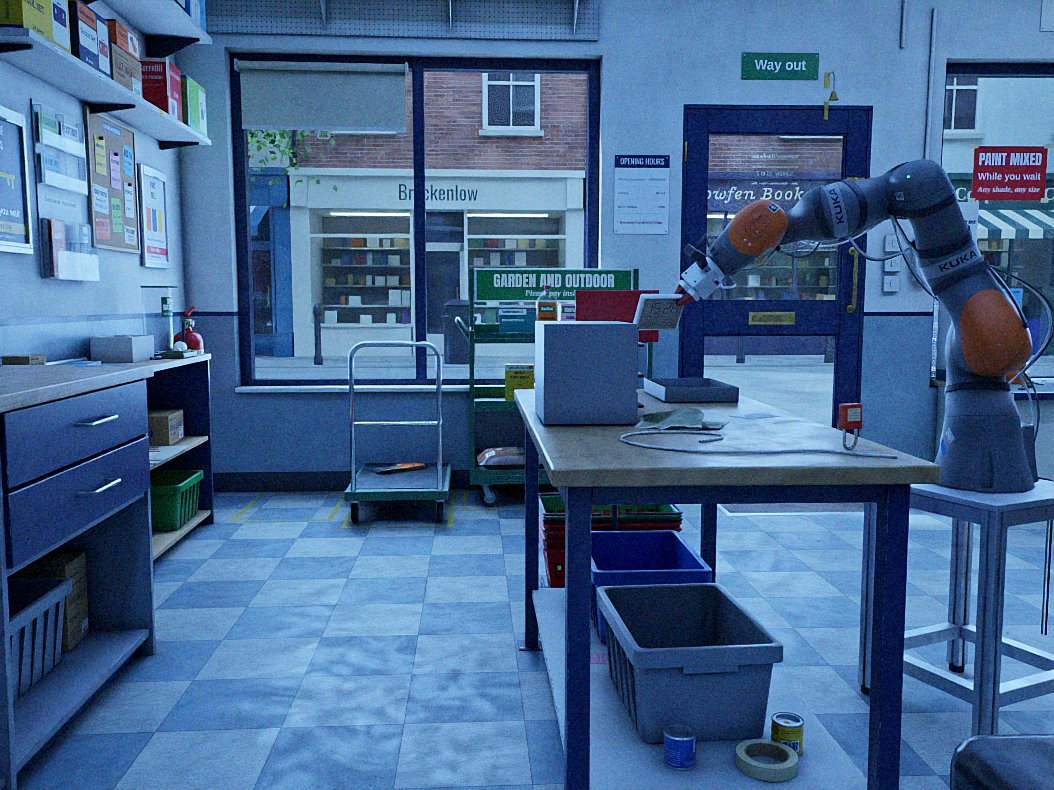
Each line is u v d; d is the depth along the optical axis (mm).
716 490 1522
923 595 3260
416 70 4905
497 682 2506
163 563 3640
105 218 3787
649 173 4930
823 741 1808
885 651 1563
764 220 2261
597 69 4960
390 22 4757
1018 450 2233
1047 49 4992
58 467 2066
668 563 2640
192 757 2105
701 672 1759
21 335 3106
